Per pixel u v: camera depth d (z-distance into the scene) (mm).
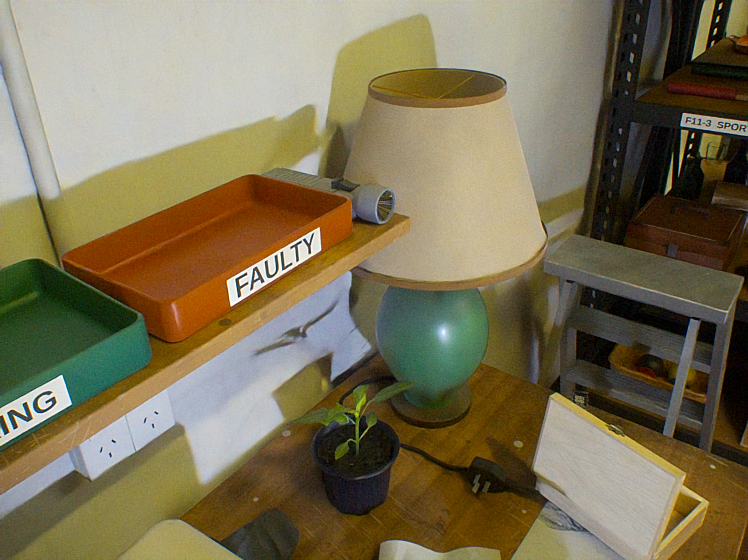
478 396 1056
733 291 1225
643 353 2355
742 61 2185
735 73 1936
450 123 734
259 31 768
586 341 2151
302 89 855
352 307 1099
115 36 623
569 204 1898
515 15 1291
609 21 1751
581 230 2070
